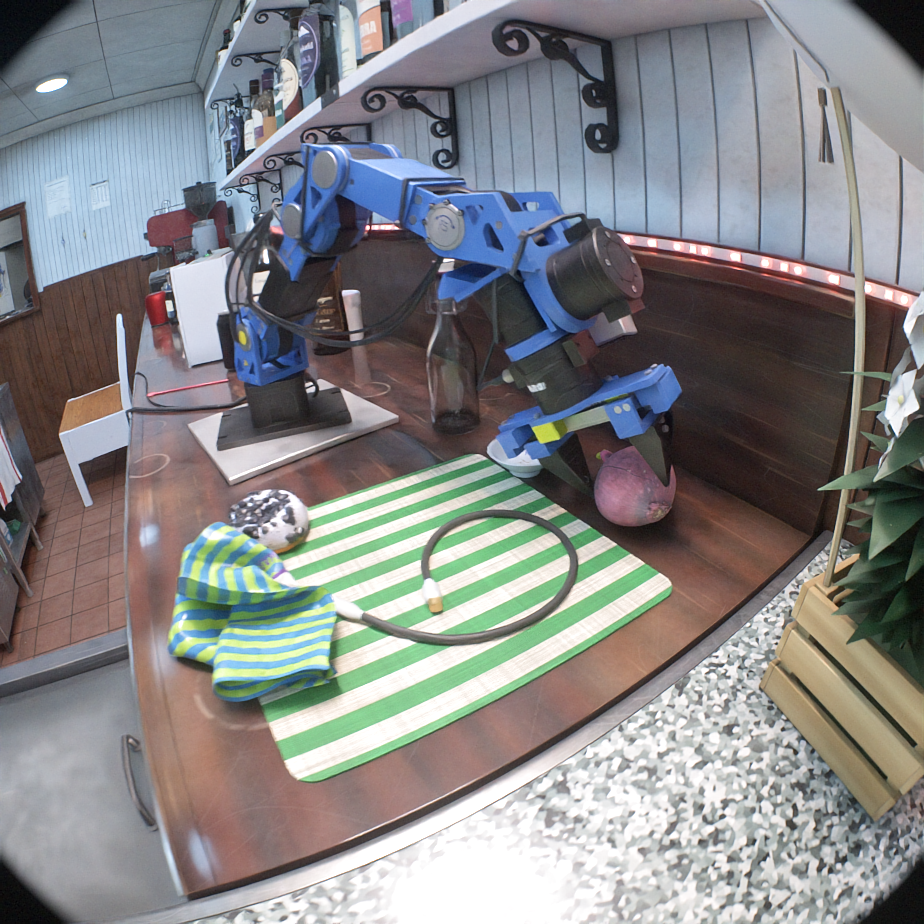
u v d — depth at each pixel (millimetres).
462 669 337
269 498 485
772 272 387
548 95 538
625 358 573
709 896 174
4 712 500
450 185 409
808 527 421
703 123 391
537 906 187
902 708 171
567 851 213
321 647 318
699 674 306
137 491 582
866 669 198
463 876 205
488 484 544
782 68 294
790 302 375
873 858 157
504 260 352
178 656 343
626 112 459
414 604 396
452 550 452
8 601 1670
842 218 317
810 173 324
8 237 3995
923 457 150
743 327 427
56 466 3202
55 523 2495
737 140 370
